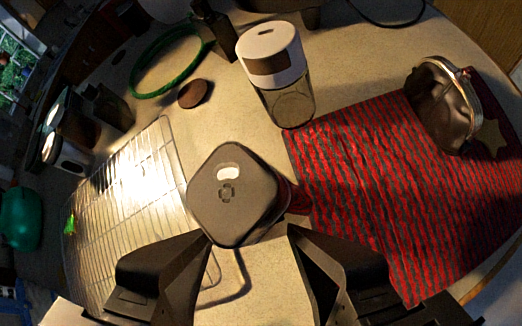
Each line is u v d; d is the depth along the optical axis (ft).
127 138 1.079
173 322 0.193
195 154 0.892
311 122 0.787
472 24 2.489
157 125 1.034
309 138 0.766
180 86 1.098
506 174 0.472
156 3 1.194
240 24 1.183
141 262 0.196
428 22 0.839
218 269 0.630
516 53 1.723
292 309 0.568
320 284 0.302
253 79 0.581
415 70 0.576
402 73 0.773
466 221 0.489
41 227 1.146
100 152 1.128
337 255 0.242
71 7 5.429
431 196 0.567
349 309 0.178
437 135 0.559
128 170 0.908
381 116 0.720
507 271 0.409
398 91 0.735
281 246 0.663
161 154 0.950
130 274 0.179
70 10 5.431
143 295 0.171
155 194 0.875
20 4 2.173
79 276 0.761
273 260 0.651
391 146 0.670
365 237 0.590
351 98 0.795
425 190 0.581
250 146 0.834
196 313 0.629
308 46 0.959
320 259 0.269
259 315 0.583
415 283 0.479
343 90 0.818
